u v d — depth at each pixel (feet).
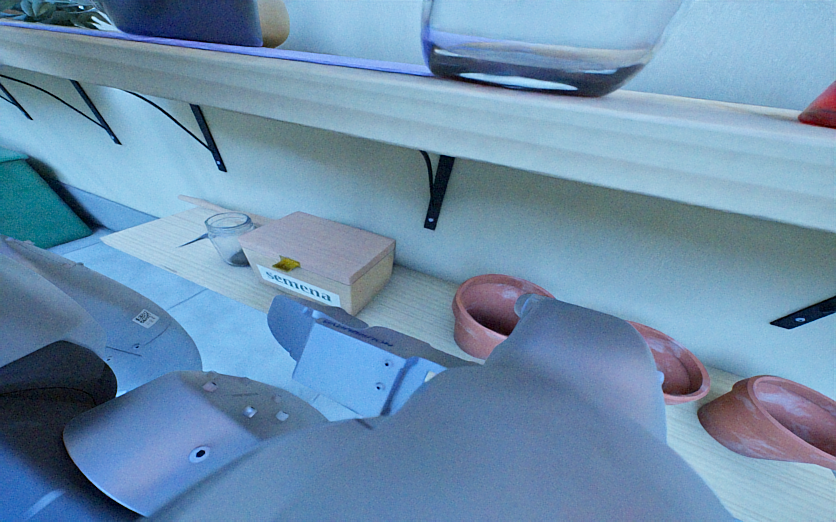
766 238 0.978
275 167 1.746
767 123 0.241
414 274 1.860
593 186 1.086
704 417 1.189
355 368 0.273
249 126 1.593
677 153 0.216
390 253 1.512
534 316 0.292
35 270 0.638
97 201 3.425
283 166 1.710
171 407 0.373
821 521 0.959
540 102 0.230
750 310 1.176
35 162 3.449
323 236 1.453
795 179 0.200
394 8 0.948
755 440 1.013
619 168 0.238
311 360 0.293
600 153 0.236
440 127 0.275
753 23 0.684
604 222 1.165
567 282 1.458
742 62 0.732
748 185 0.212
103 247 3.743
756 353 1.305
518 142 0.256
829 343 1.141
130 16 0.571
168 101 1.719
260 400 0.496
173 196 2.587
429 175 1.152
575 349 0.225
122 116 2.025
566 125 0.232
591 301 1.482
